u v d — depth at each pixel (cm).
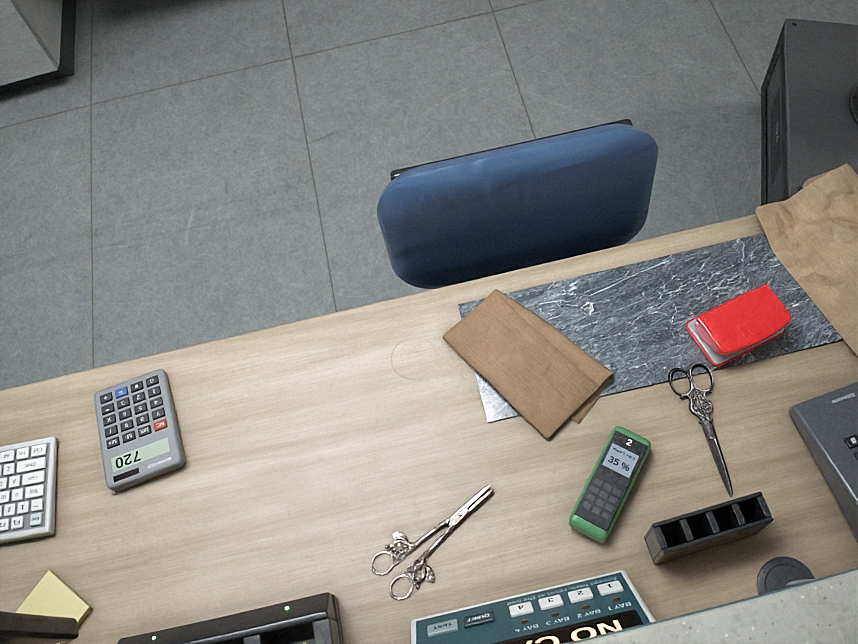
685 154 209.3
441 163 108.6
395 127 222.6
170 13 251.3
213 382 111.1
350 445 105.1
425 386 107.8
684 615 61.6
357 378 109.3
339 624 94.0
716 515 93.9
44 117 236.8
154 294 205.5
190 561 100.3
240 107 231.1
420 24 239.0
